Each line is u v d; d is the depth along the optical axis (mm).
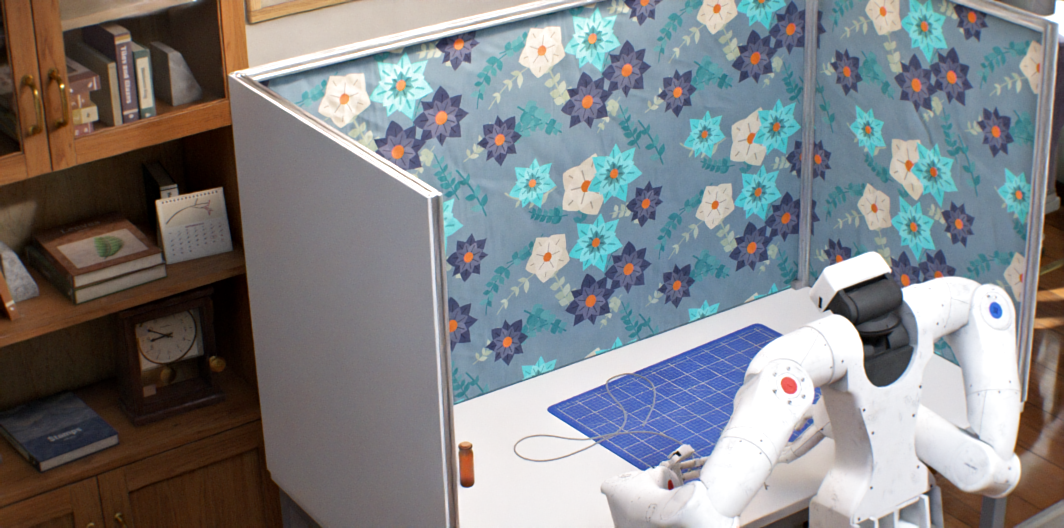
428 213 2808
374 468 3222
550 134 3789
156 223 3858
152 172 3833
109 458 3705
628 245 4009
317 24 4049
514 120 3726
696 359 4032
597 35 3772
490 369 3908
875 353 3051
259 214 3367
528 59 3695
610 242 3978
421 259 2866
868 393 3017
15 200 3746
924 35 3803
